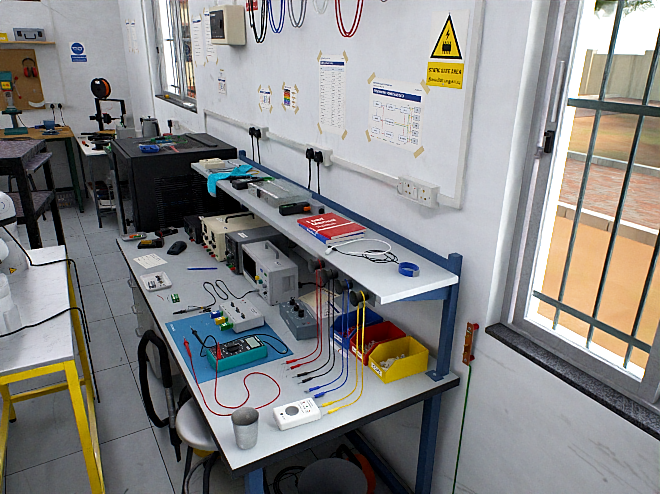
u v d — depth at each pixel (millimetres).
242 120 2860
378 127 1739
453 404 1653
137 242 2596
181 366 1606
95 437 2164
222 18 2541
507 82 1242
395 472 2053
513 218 1364
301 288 2134
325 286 2155
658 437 1068
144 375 2155
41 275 1991
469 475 1646
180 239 2645
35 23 5169
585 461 1241
